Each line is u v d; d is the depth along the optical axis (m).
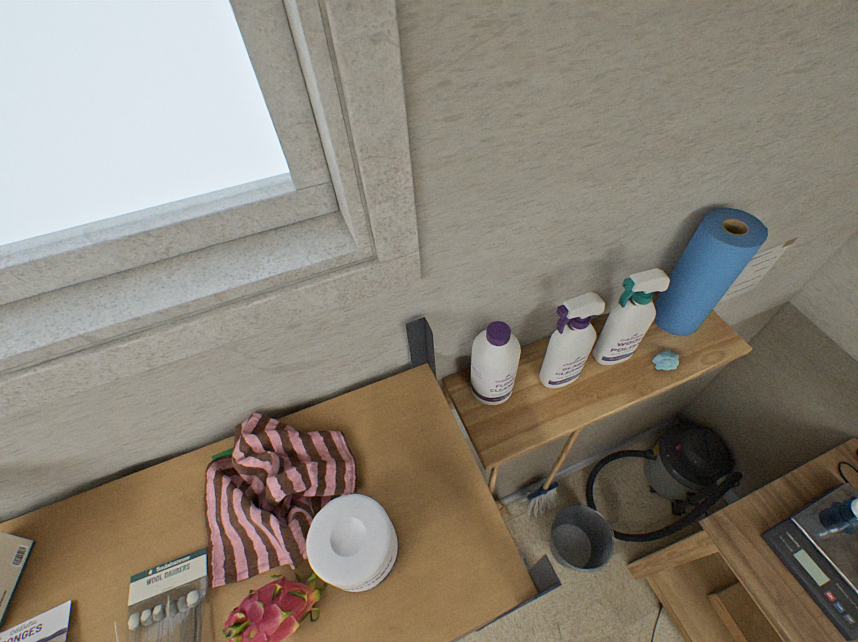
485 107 0.507
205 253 0.593
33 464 0.652
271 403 0.780
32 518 0.694
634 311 0.835
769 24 0.585
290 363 0.717
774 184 0.916
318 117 0.492
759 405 1.885
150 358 0.571
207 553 0.660
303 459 0.725
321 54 0.399
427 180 0.552
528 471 1.990
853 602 1.211
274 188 0.593
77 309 0.540
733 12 0.547
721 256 0.819
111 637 0.601
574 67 0.515
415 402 0.800
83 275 0.558
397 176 0.513
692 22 0.534
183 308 0.549
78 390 0.562
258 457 0.694
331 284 0.601
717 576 1.899
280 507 0.678
